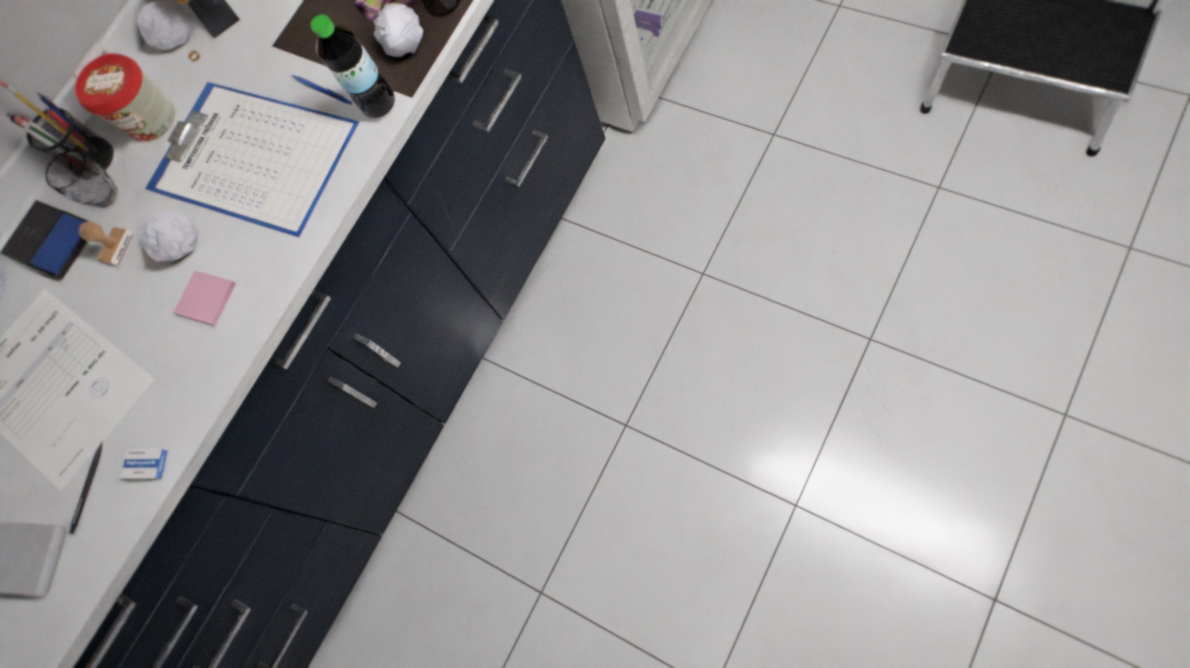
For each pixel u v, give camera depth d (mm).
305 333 1371
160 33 1484
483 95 1630
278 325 1299
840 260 2103
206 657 1544
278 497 1547
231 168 1410
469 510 2069
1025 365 1931
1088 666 1710
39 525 1231
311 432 1558
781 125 2265
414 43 1388
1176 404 1844
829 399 1991
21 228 1455
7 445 1313
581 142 2108
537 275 2254
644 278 2190
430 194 1600
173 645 1389
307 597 1783
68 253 1403
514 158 1834
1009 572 1794
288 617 1746
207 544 1418
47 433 1306
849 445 1946
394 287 1614
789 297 2096
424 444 1989
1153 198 2005
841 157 2198
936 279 2039
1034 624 1753
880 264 2079
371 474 1820
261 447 1443
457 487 2095
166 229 1309
